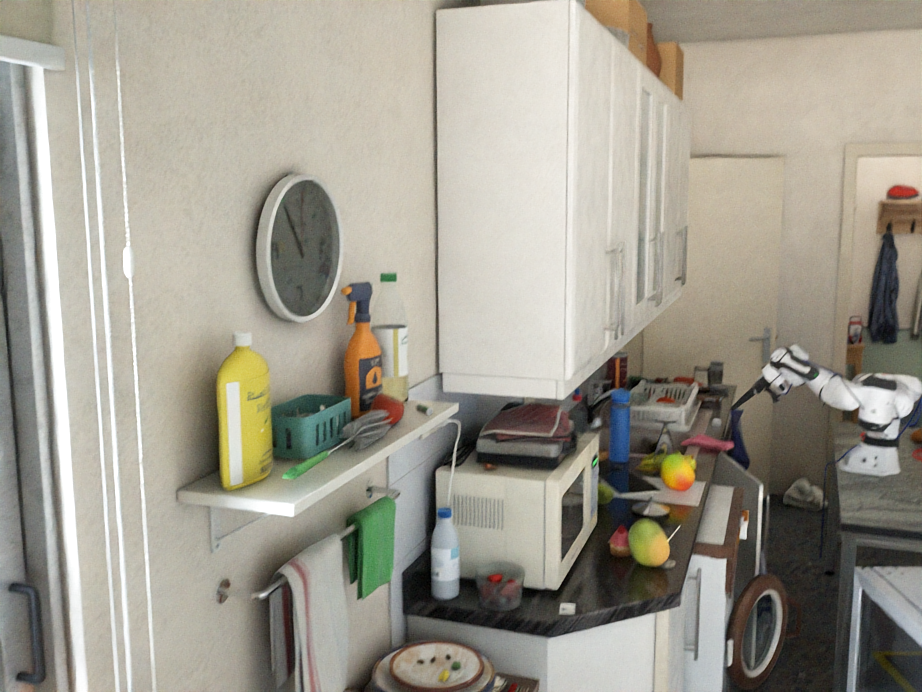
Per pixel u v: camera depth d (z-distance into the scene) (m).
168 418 1.299
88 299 1.138
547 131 2.115
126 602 1.187
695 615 2.603
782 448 5.638
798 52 5.288
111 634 1.207
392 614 2.091
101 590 1.185
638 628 2.172
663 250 3.401
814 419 5.548
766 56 5.350
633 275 3.012
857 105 5.221
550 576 2.148
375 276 1.936
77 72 1.061
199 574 1.387
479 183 2.189
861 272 6.657
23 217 1.070
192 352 1.345
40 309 1.101
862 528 2.981
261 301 1.516
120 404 1.202
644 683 2.204
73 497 1.129
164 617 1.311
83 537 1.149
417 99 2.108
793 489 5.475
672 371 5.585
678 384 4.181
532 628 2.035
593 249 2.350
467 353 2.263
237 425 1.309
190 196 1.323
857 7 4.490
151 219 1.244
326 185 1.610
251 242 1.480
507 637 2.088
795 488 5.478
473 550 2.212
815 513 5.321
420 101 2.125
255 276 1.496
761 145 5.429
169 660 1.327
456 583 2.136
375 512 1.784
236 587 1.485
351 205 1.813
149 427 1.260
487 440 2.248
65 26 1.081
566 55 2.074
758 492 3.170
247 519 1.507
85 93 1.117
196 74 1.323
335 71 1.724
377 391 1.767
